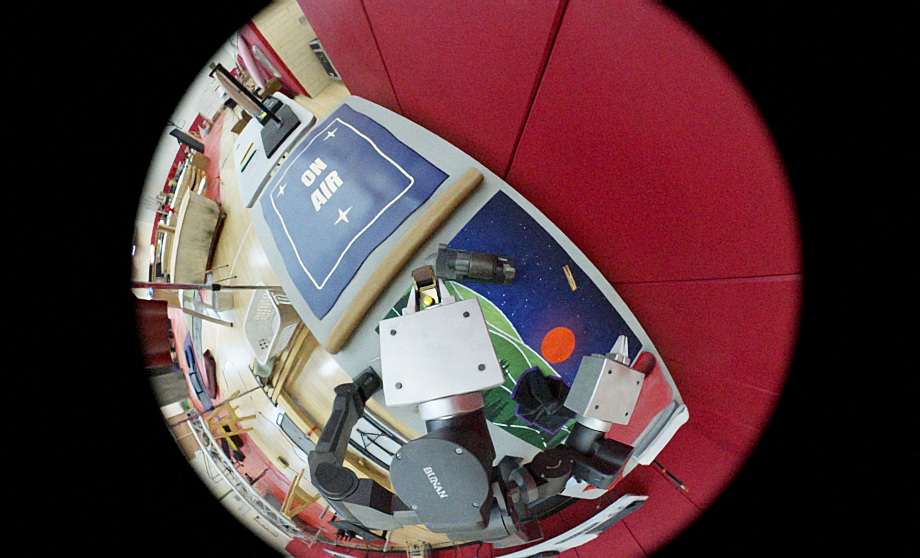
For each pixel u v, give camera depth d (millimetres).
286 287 490
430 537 1022
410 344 169
